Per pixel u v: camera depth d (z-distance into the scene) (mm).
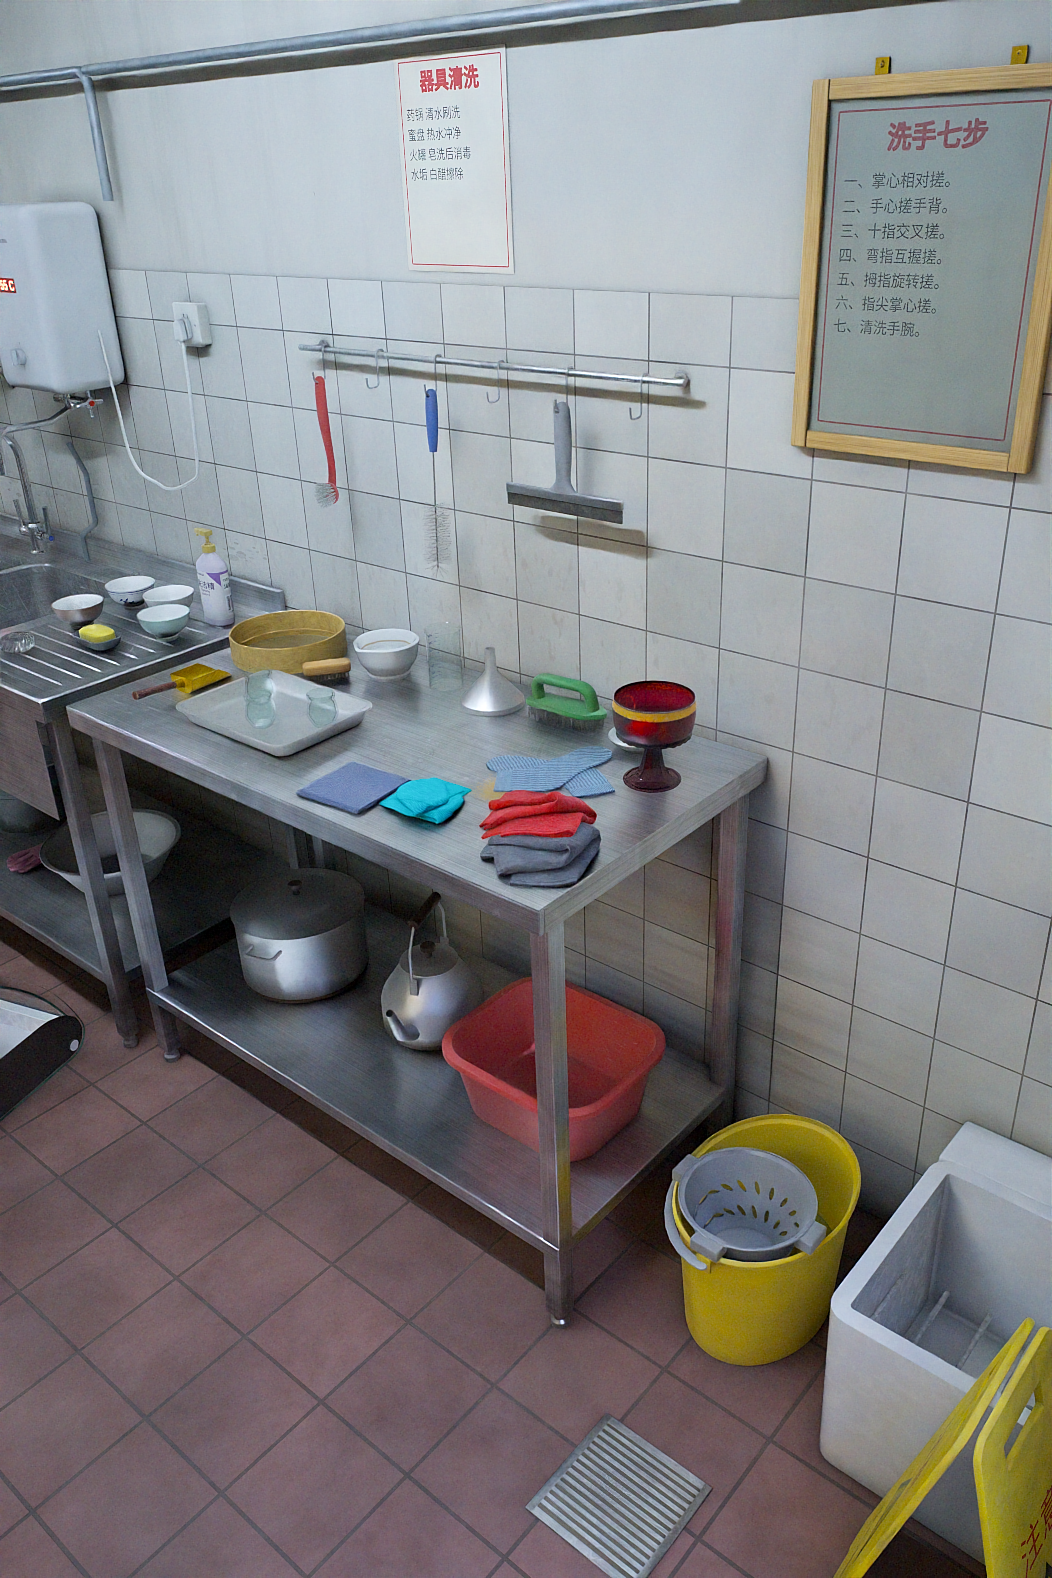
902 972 2071
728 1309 1977
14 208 2624
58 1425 1994
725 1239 2086
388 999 2494
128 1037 2826
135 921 2623
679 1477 1877
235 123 2360
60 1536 1831
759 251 1770
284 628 2696
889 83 1551
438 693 2380
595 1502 1846
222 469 2784
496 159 2001
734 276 1810
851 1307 1773
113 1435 1974
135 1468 1923
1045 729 1751
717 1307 1987
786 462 1860
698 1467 1892
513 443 2197
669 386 1944
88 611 2761
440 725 2245
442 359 2175
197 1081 2733
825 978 2186
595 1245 2284
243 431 2684
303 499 2637
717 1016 2297
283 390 2548
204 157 2452
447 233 2123
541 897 1713
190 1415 2001
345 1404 2009
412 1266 2255
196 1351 2109
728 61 1698
